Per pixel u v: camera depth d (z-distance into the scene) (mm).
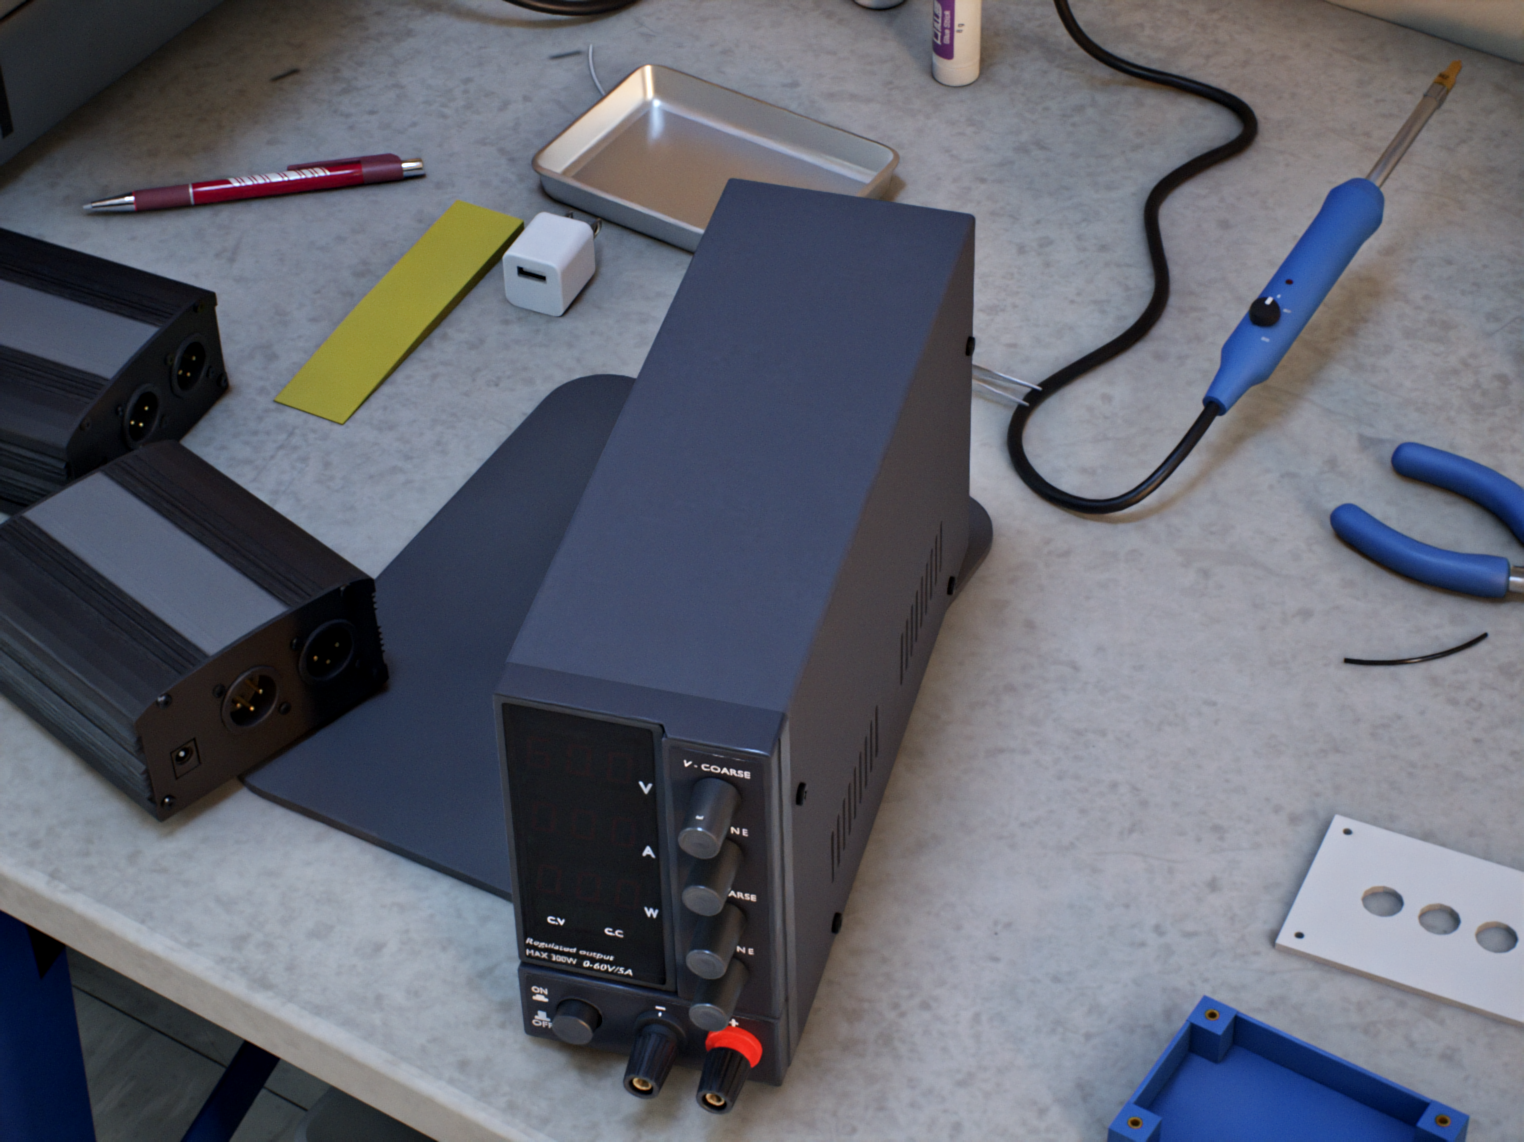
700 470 1058
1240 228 1404
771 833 995
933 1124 1070
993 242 1400
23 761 1192
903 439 1087
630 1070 1055
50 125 1445
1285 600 1241
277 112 1476
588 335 1360
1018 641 1228
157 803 1153
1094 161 1440
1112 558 1259
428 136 1461
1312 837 1156
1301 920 1125
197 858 1158
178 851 1160
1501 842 1153
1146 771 1180
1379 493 1283
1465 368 1336
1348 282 1377
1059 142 1450
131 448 1283
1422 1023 1096
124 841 1164
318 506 1288
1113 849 1154
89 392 1257
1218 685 1210
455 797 1170
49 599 1172
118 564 1182
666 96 1470
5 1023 1566
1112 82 1482
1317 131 1453
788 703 987
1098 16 1519
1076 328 1358
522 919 1056
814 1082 1083
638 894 1034
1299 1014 1100
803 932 1063
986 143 1450
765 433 1070
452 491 1293
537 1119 1074
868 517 1051
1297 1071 1079
